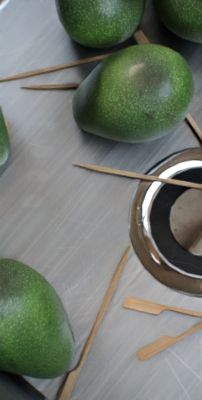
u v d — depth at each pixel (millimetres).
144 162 654
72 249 639
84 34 629
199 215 640
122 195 648
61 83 670
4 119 664
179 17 614
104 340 623
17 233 643
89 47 677
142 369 618
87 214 645
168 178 651
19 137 660
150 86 580
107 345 622
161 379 616
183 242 636
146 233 640
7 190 651
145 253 636
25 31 681
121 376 617
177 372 617
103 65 605
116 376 617
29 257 639
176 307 622
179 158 653
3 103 667
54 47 677
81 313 628
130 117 589
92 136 659
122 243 640
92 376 618
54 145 658
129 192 649
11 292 550
